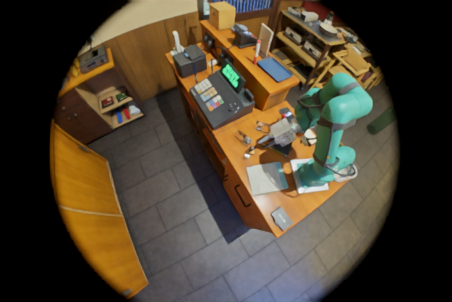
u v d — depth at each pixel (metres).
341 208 1.591
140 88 1.901
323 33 1.594
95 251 0.833
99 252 0.865
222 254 1.391
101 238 0.966
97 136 1.728
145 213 1.510
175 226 1.476
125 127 1.911
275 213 0.685
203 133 1.510
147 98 2.087
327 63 1.913
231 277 1.310
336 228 1.503
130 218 1.480
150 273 1.287
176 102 2.098
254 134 0.866
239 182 0.850
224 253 1.395
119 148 1.789
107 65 1.186
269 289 1.270
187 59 0.957
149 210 1.524
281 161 0.805
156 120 1.968
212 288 1.265
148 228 1.453
